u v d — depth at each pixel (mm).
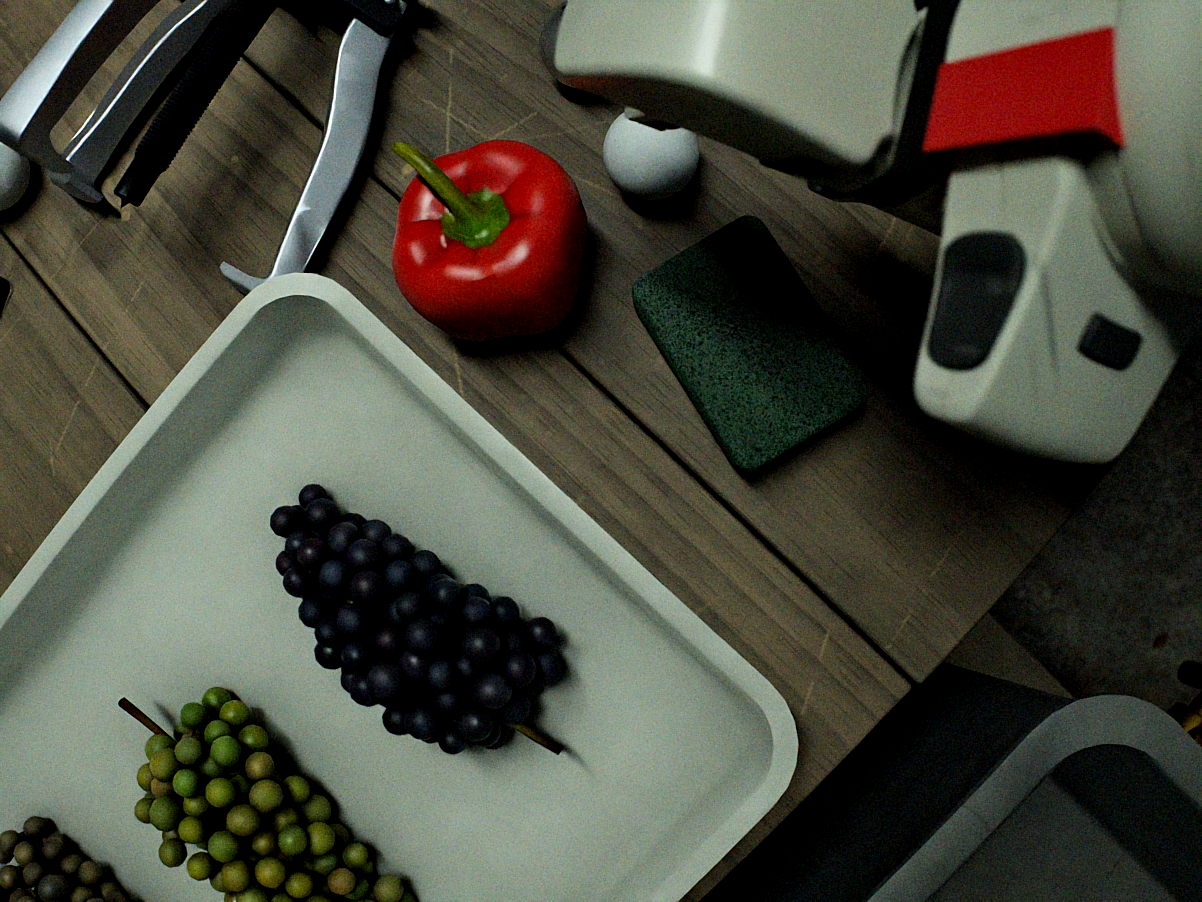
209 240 448
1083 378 202
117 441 443
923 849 339
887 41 225
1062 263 184
